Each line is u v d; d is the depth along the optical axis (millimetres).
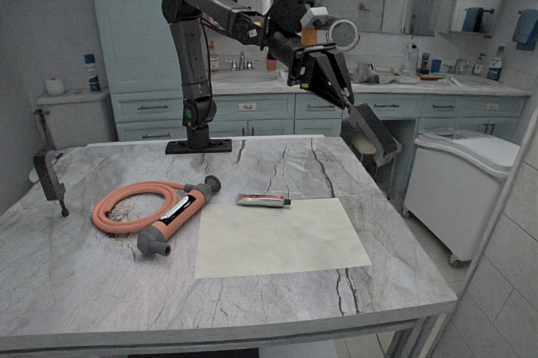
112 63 1583
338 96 539
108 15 1474
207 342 473
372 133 490
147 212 660
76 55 2008
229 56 2157
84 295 467
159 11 1506
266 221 643
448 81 2022
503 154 1482
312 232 616
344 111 1922
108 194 691
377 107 1946
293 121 1908
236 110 1832
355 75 2111
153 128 1790
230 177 793
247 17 622
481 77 2339
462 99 1991
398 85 1917
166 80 1672
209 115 867
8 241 564
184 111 857
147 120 1762
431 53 2357
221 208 679
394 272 526
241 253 563
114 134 2220
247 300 475
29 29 1885
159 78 1667
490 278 571
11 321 419
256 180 783
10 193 1858
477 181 1538
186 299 472
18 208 657
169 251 533
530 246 483
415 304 467
